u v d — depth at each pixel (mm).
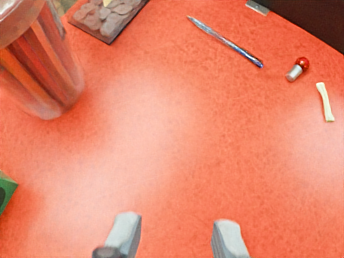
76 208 360
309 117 404
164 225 356
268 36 445
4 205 351
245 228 357
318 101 413
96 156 381
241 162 383
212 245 143
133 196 367
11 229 347
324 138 395
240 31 446
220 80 419
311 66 431
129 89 411
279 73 425
